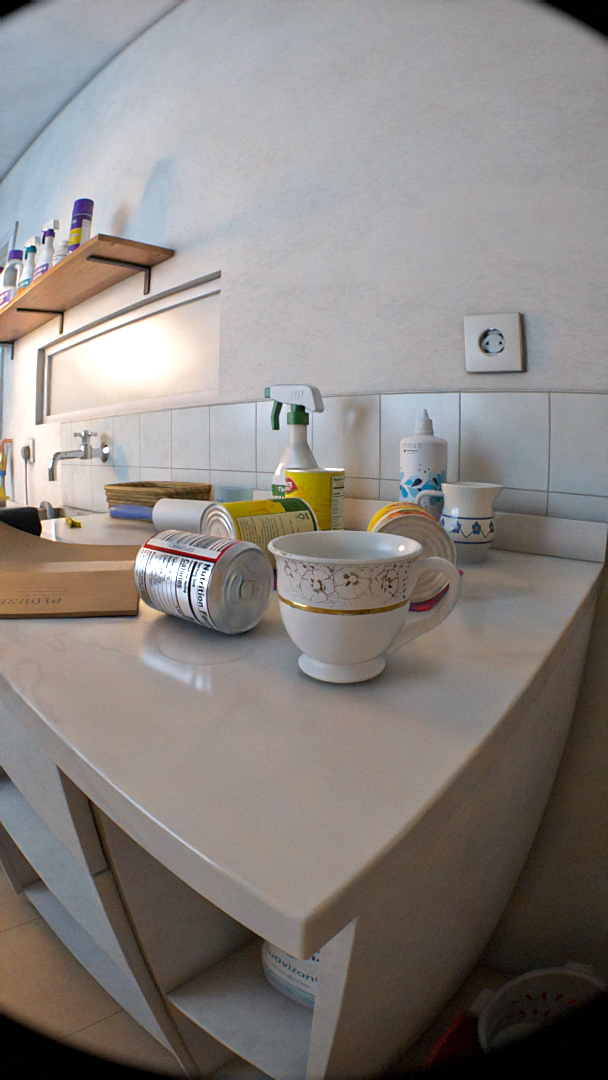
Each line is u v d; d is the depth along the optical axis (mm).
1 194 2022
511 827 384
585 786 582
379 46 633
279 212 843
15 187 1860
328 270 792
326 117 740
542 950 601
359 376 781
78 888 564
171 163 1042
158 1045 499
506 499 646
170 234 1059
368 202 721
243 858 144
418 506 490
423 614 402
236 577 347
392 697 265
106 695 260
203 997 352
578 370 560
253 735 228
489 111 550
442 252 657
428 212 658
